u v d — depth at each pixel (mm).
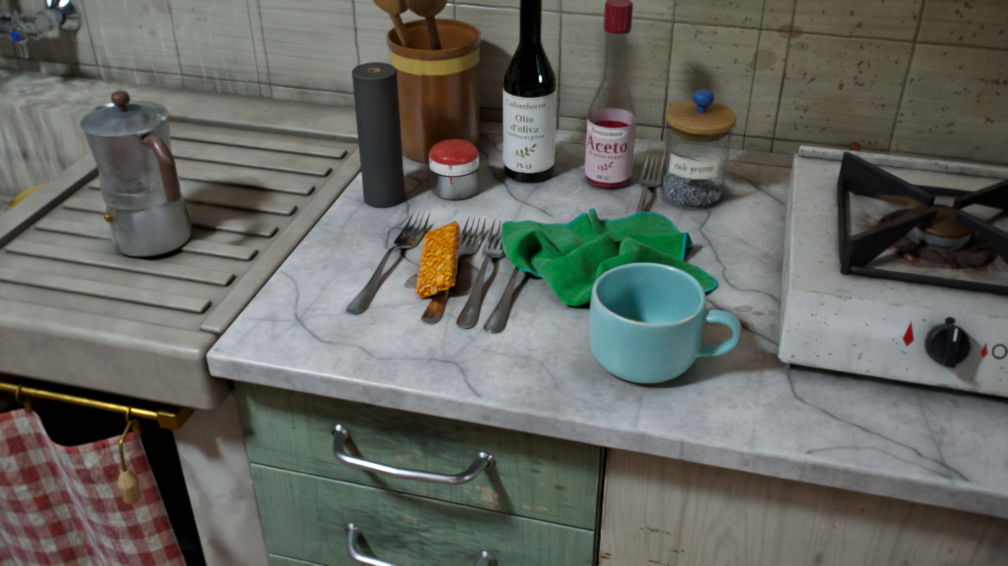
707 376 938
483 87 1400
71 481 1122
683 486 945
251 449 1082
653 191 1247
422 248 1111
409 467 1032
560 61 1348
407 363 955
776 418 888
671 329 879
